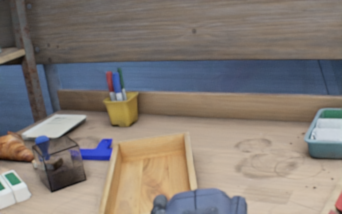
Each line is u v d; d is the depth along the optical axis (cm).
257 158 88.7
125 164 92.1
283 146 92.1
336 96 97.8
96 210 77.8
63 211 78.7
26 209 80.9
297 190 74.6
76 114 133.0
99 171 93.1
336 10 95.8
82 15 130.6
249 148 93.7
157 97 120.6
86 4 128.6
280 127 101.9
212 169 87.1
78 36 133.8
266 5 103.4
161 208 47.2
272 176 80.7
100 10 126.9
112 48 129.0
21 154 101.9
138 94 123.3
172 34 118.1
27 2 139.9
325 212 64.7
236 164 87.6
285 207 70.2
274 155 88.8
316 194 72.3
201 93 114.2
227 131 104.3
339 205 63.6
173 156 92.7
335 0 95.2
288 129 100.1
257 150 92.2
